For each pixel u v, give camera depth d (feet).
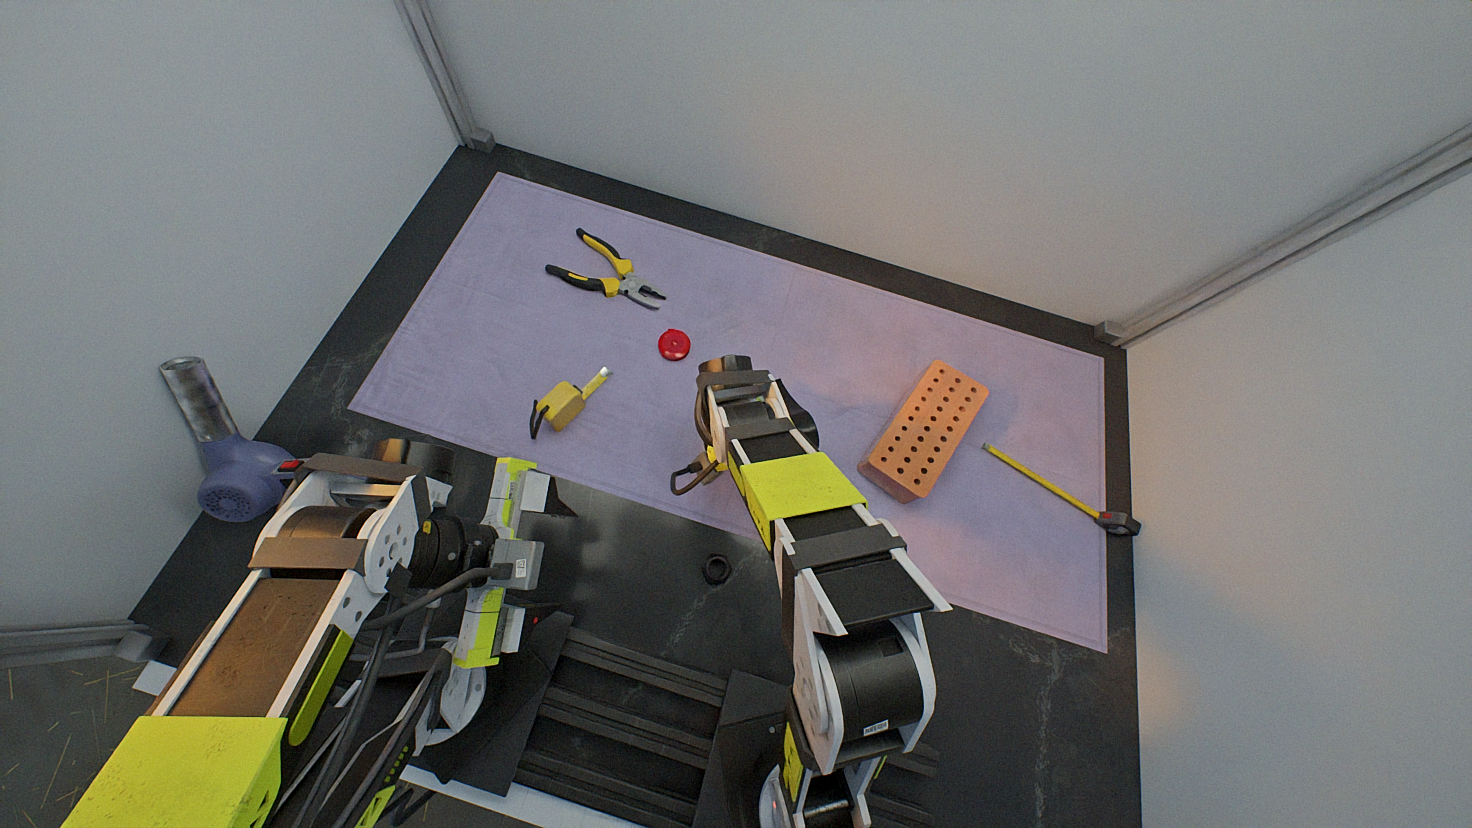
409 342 2.484
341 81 2.132
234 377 2.075
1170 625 2.152
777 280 2.829
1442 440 1.525
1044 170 2.172
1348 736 1.525
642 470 2.357
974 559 2.348
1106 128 1.949
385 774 1.089
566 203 2.889
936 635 2.212
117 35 1.427
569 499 2.280
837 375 2.641
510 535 1.512
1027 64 1.833
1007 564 2.354
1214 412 2.254
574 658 1.961
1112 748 2.111
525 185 2.910
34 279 1.415
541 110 2.687
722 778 1.846
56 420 1.558
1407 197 1.772
